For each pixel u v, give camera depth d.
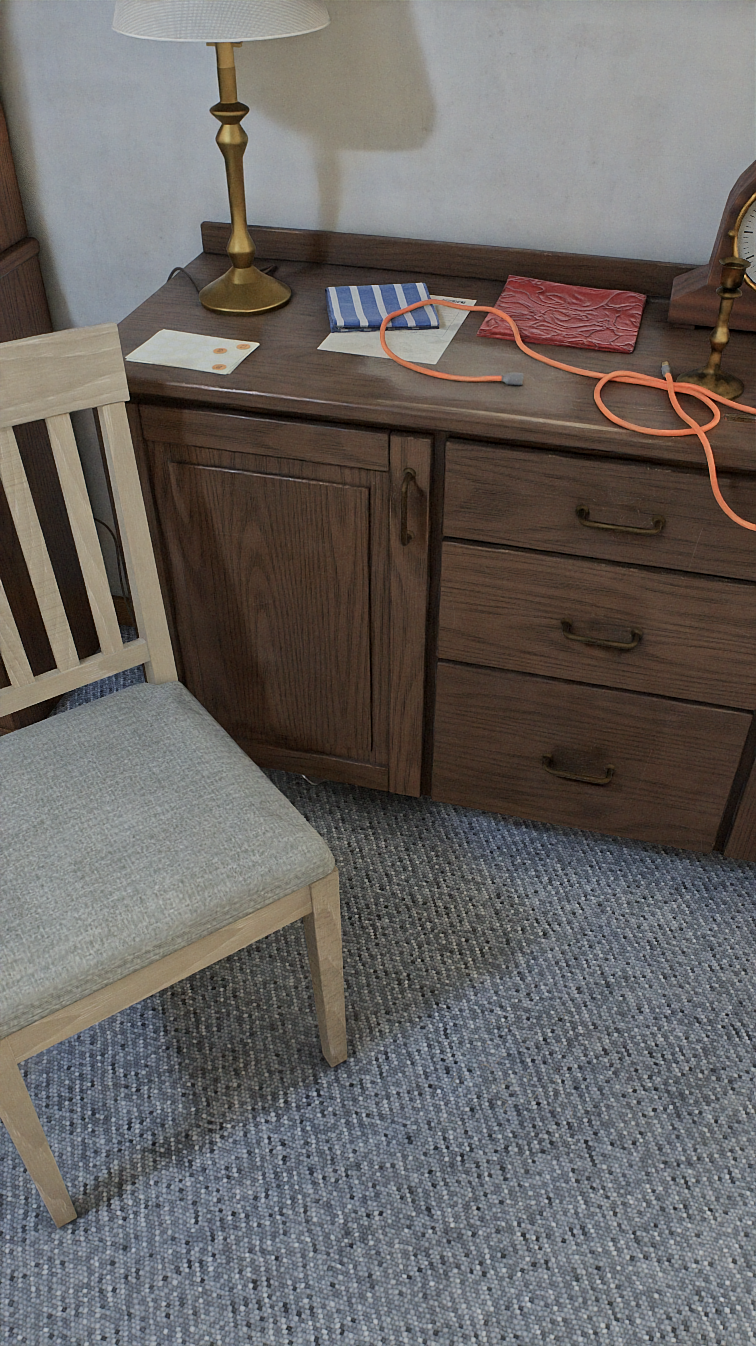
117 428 1.325
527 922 1.744
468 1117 1.487
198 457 1.454
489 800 1.724
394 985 1.652
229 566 1.554
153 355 1.412
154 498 1.513
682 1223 1.374
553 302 1.552
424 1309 1.296
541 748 1.621
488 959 1.689
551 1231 1.368
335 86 1.542
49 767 1.312
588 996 1.637
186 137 1.645
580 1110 1.495
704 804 1.607
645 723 1.536
